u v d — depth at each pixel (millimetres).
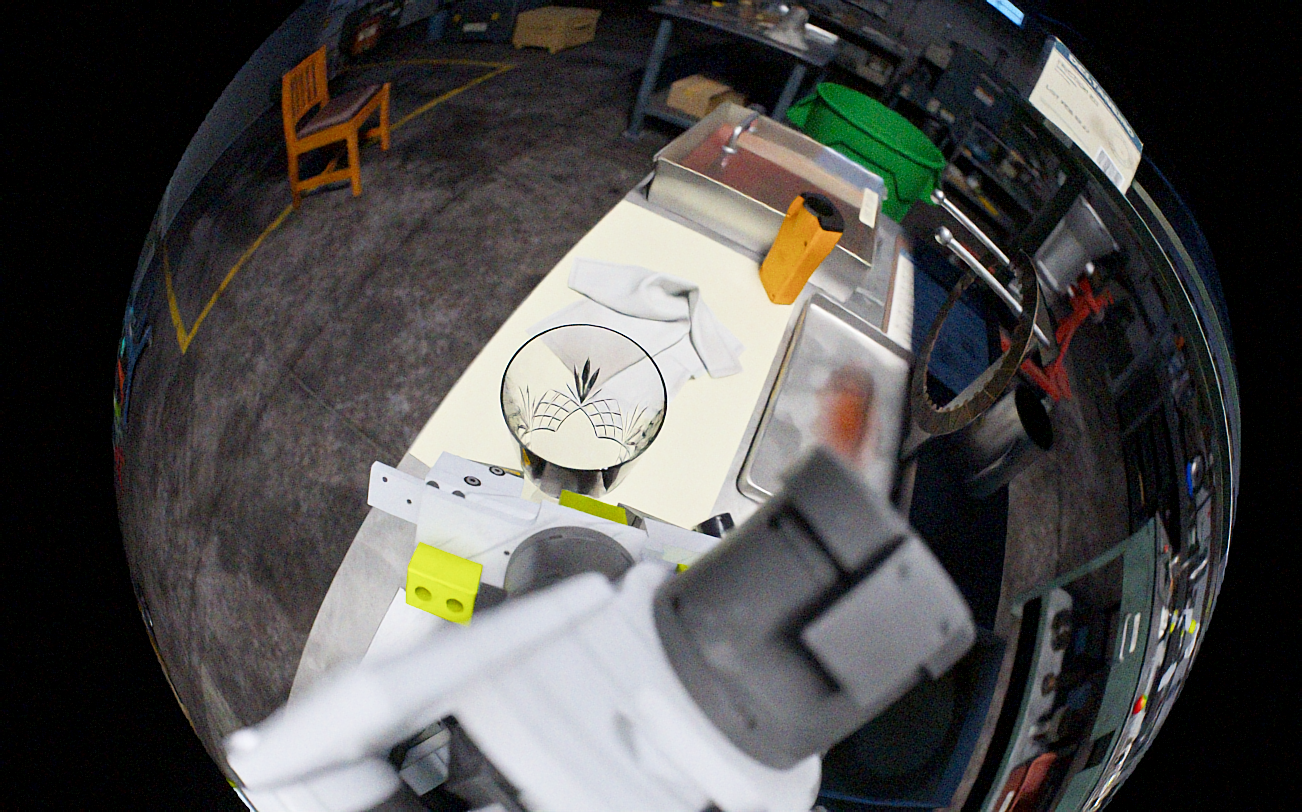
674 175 557
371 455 1215
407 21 3344
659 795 50
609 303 493
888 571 66
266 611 871
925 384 548
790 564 83
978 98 3306
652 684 75
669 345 486
